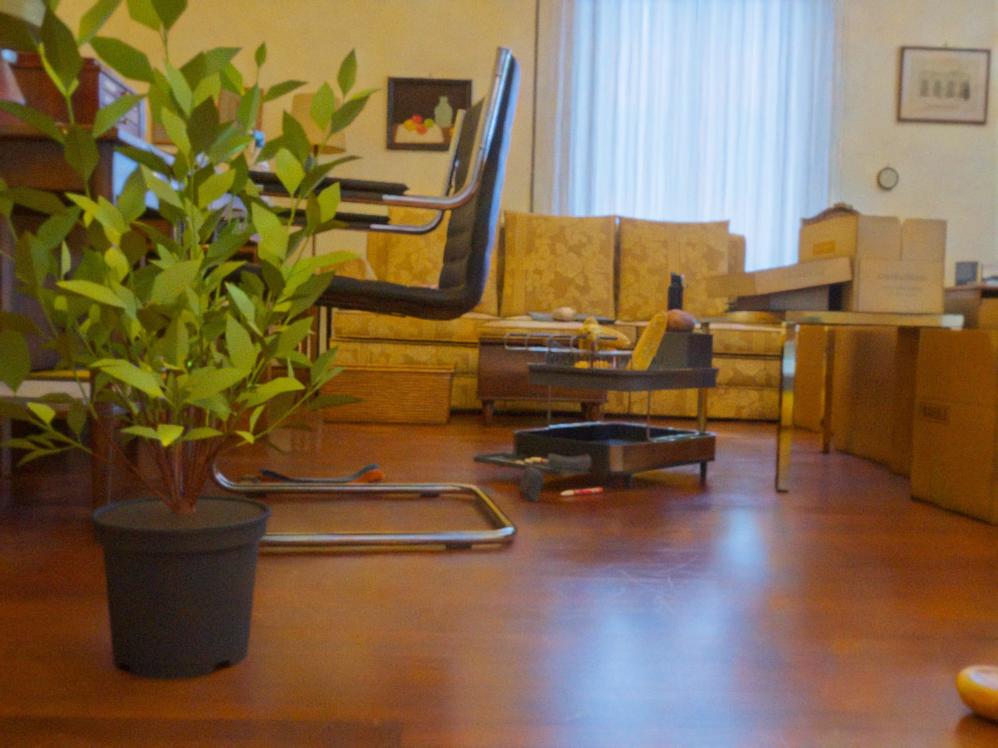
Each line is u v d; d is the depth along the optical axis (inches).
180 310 39.12
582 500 82.44
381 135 212.46
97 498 62.68
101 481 62.66
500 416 156.23
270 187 60.02
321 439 119.53
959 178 217.09
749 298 93.73
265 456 103.42
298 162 43.01
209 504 43.69
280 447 111.01
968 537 71.51
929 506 84.18
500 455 96.09
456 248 75.31
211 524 39.52
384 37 211.35
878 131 215.94
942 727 36.51
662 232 183.06
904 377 102.07
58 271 108.35
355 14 210.89
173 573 38.64
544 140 213.66
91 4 208.97
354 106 41.14
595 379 90.21
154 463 96.32
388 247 182.77
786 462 89.68
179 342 34.34
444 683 39.61
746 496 86.73
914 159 216.53
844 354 122.12
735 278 90.17
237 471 92.79
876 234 87.33
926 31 215.08
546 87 213.06
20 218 98.83
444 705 37.33
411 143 212.23
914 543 68.93
